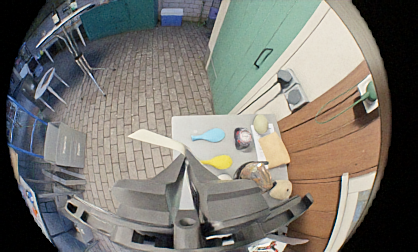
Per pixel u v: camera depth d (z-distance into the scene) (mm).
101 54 1402
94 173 796
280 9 274
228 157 341
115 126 1045
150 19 1624
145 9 1376
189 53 1674
